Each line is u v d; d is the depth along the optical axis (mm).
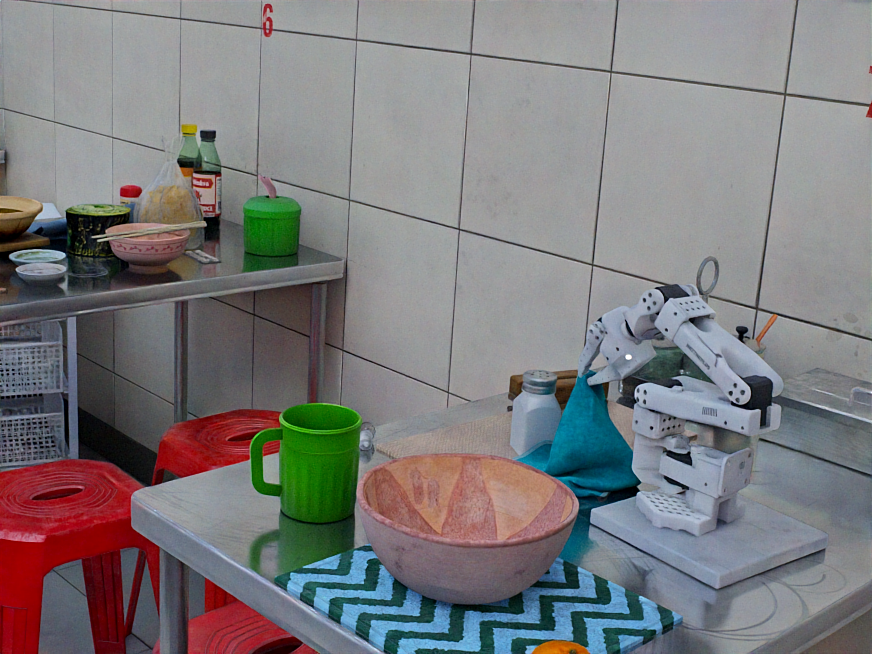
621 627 1082
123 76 2962
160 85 2847
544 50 1993
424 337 2303
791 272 1723
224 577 1180
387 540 1062
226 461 2176
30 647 1874
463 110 2146
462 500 1212
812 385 1576
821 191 1672
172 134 2839
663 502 1279
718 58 1760
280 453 1268
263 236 2378
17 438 3176
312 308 2432
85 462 2132
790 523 1286
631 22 1861
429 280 2271
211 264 2298
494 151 2106
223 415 2396
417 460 1202
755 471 1466
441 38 2160
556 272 2042
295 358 2610
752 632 1094
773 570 1215
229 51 2629
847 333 1675
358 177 2376
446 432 1518
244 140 2634
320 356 2457
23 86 3356
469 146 2147
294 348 2608
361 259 2405
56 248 2347
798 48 1666
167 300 2154
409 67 2230
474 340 2206
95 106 3081
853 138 1627
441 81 2175
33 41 3278
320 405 1303
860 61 1604
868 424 1460
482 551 1031
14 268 2181
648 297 1267
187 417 2966
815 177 1675
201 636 1608
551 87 1994
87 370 3311
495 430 1535
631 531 1248
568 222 2008
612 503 1309
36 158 3359
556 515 1152
